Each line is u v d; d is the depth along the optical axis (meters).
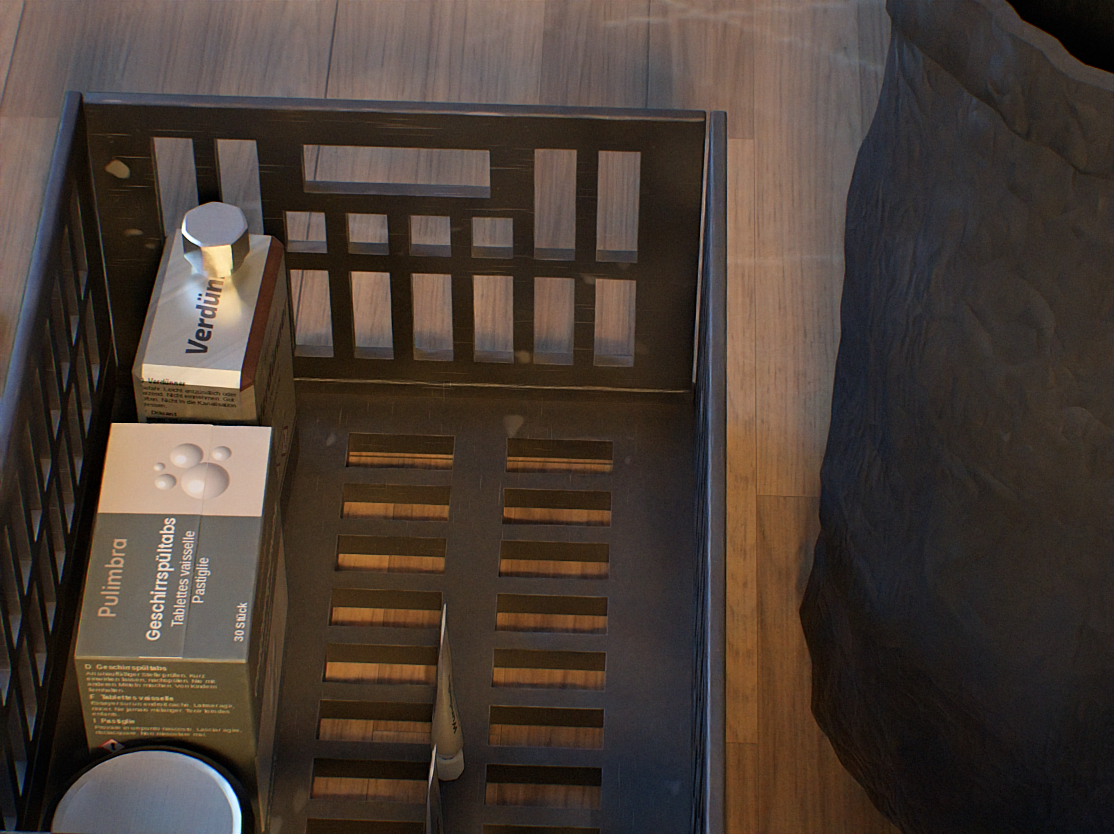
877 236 1.434
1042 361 1.349
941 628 1.494
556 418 1.851
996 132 1.299
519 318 1.810
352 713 1.720
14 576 1.564
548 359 1.838
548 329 1.921
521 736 1.717
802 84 2.071
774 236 1.976
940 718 1.550
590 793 1.692
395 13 2.115
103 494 1.596
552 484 1.817
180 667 1.531
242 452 1.616
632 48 2.094
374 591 1.765
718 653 1.456
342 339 1.827
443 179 2.008
